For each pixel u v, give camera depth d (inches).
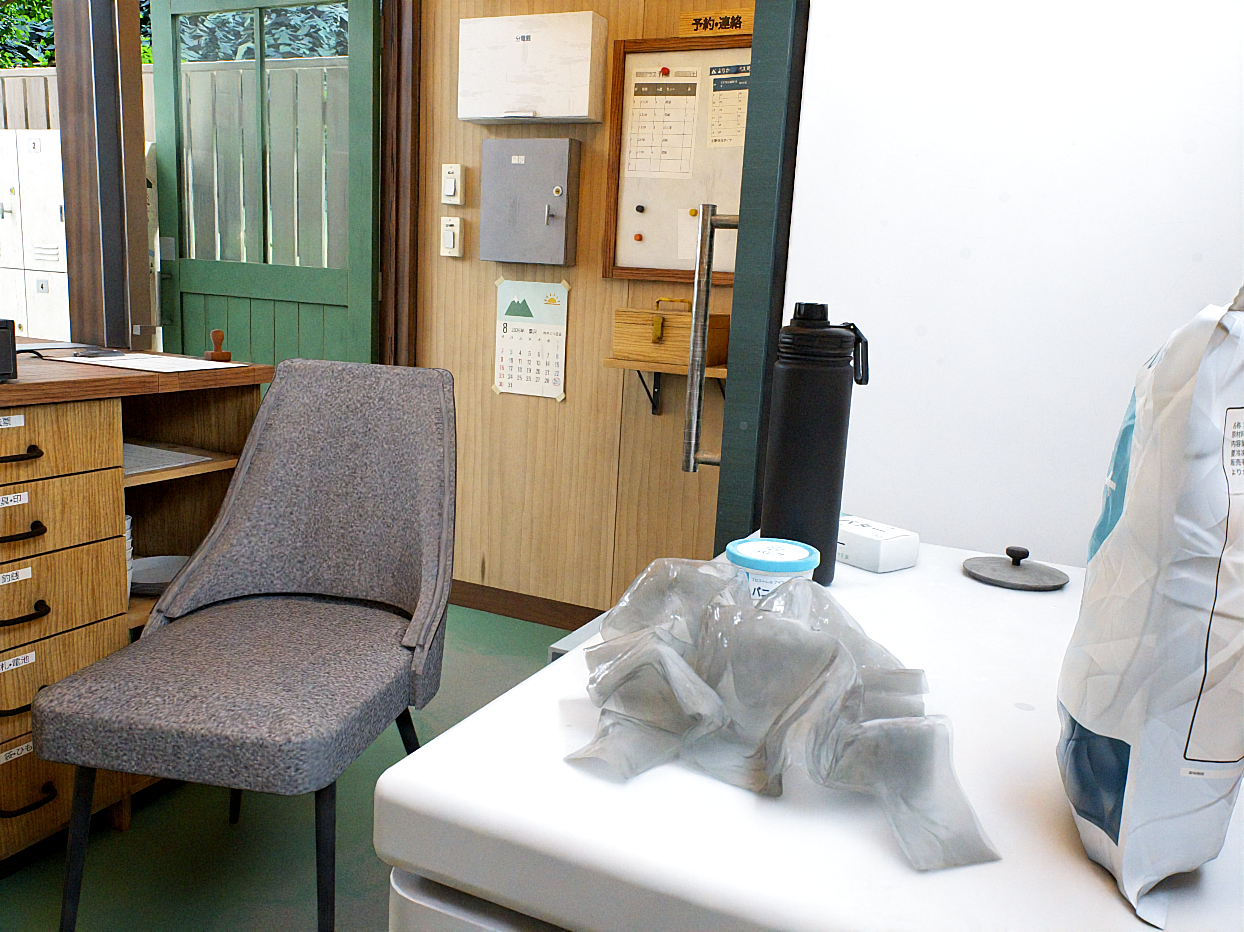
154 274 143.49
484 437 129.10
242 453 75.89
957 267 44.18
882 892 18.64
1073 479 43.35
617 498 121.96
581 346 121.23
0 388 63.74
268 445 75.73
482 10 120.74
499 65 116.04
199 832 79.07
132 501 92.91
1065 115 41.61
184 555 90.96
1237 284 39.87
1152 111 40.30
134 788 78.94
